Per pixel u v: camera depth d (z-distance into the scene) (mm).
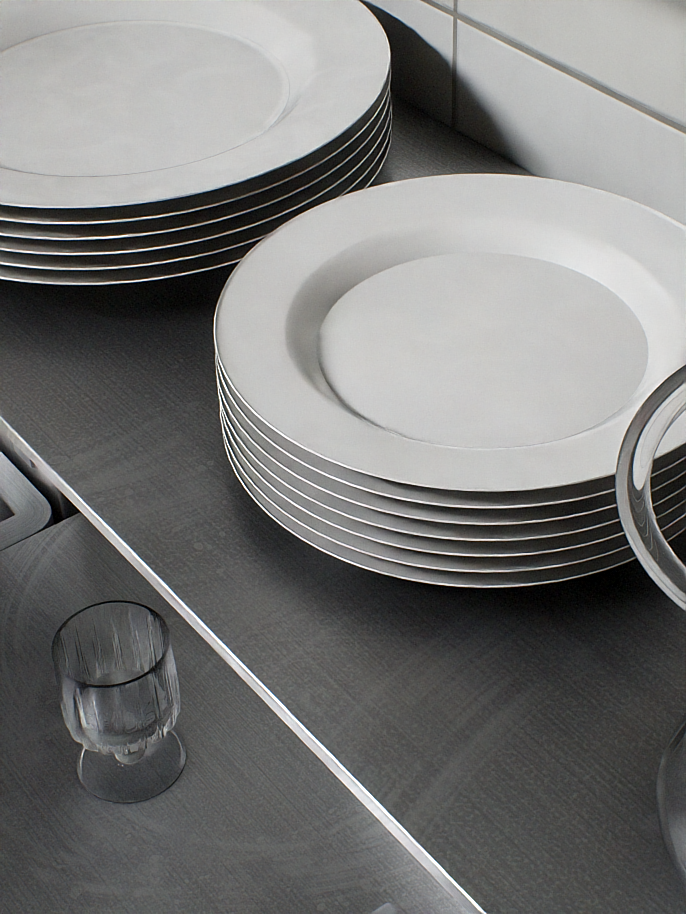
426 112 839
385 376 584
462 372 584
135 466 624
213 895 1034
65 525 1311
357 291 626
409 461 528
